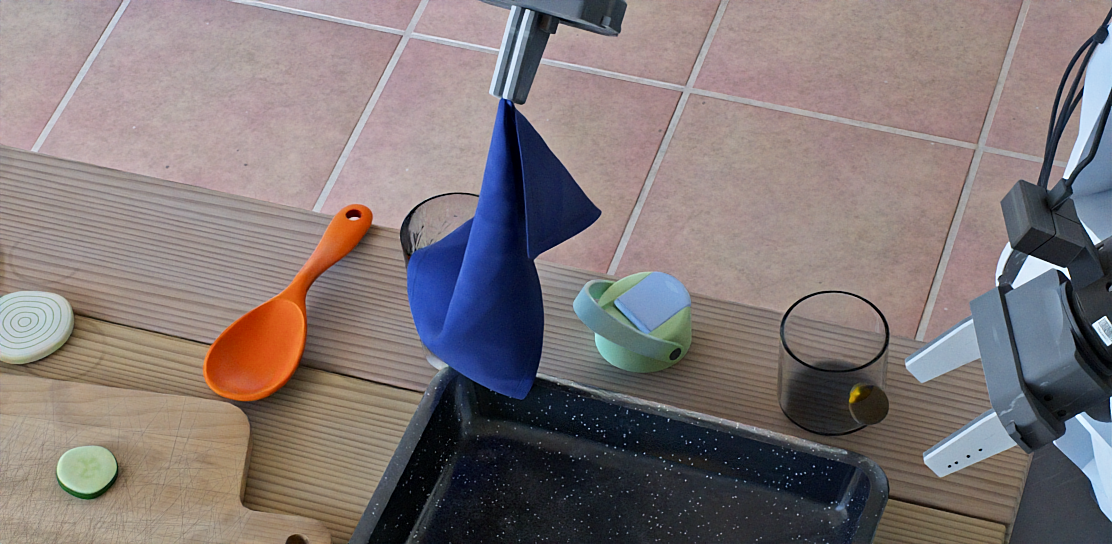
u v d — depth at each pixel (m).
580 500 2.234
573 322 2.358
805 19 3.890
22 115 3.801
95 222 2.444
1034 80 3.803
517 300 2.194
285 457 2.271
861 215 3.649
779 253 3.610
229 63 3.857
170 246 2.423
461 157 3.732
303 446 2.278
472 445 2.272
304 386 2.318
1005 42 3.852
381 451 2.273
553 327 2.355
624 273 3.593
